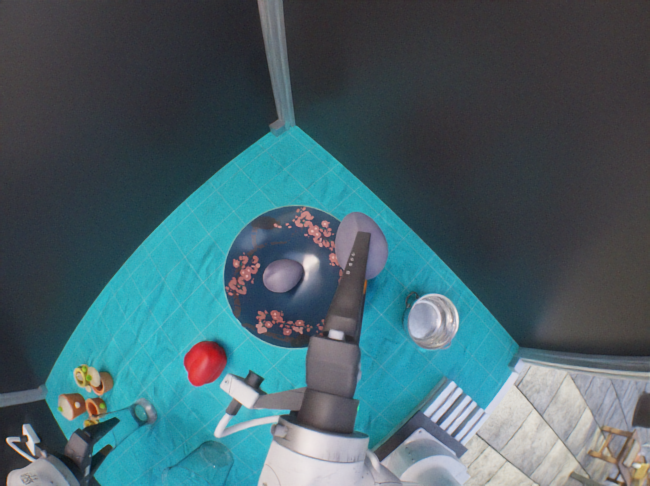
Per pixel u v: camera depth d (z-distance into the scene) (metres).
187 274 0.470
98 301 0.427
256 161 0.548
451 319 0.443
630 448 0.586
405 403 0.437
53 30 0.070
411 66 0.237
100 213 0.322
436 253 0.519
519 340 0.463
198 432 0.382
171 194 0.461
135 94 0.241
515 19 0.116
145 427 0.363
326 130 0.495
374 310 0.484
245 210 0.516
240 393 0.174
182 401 0.398
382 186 0.497
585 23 0.072
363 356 0.459
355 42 0.261
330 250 0.466
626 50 0.058
